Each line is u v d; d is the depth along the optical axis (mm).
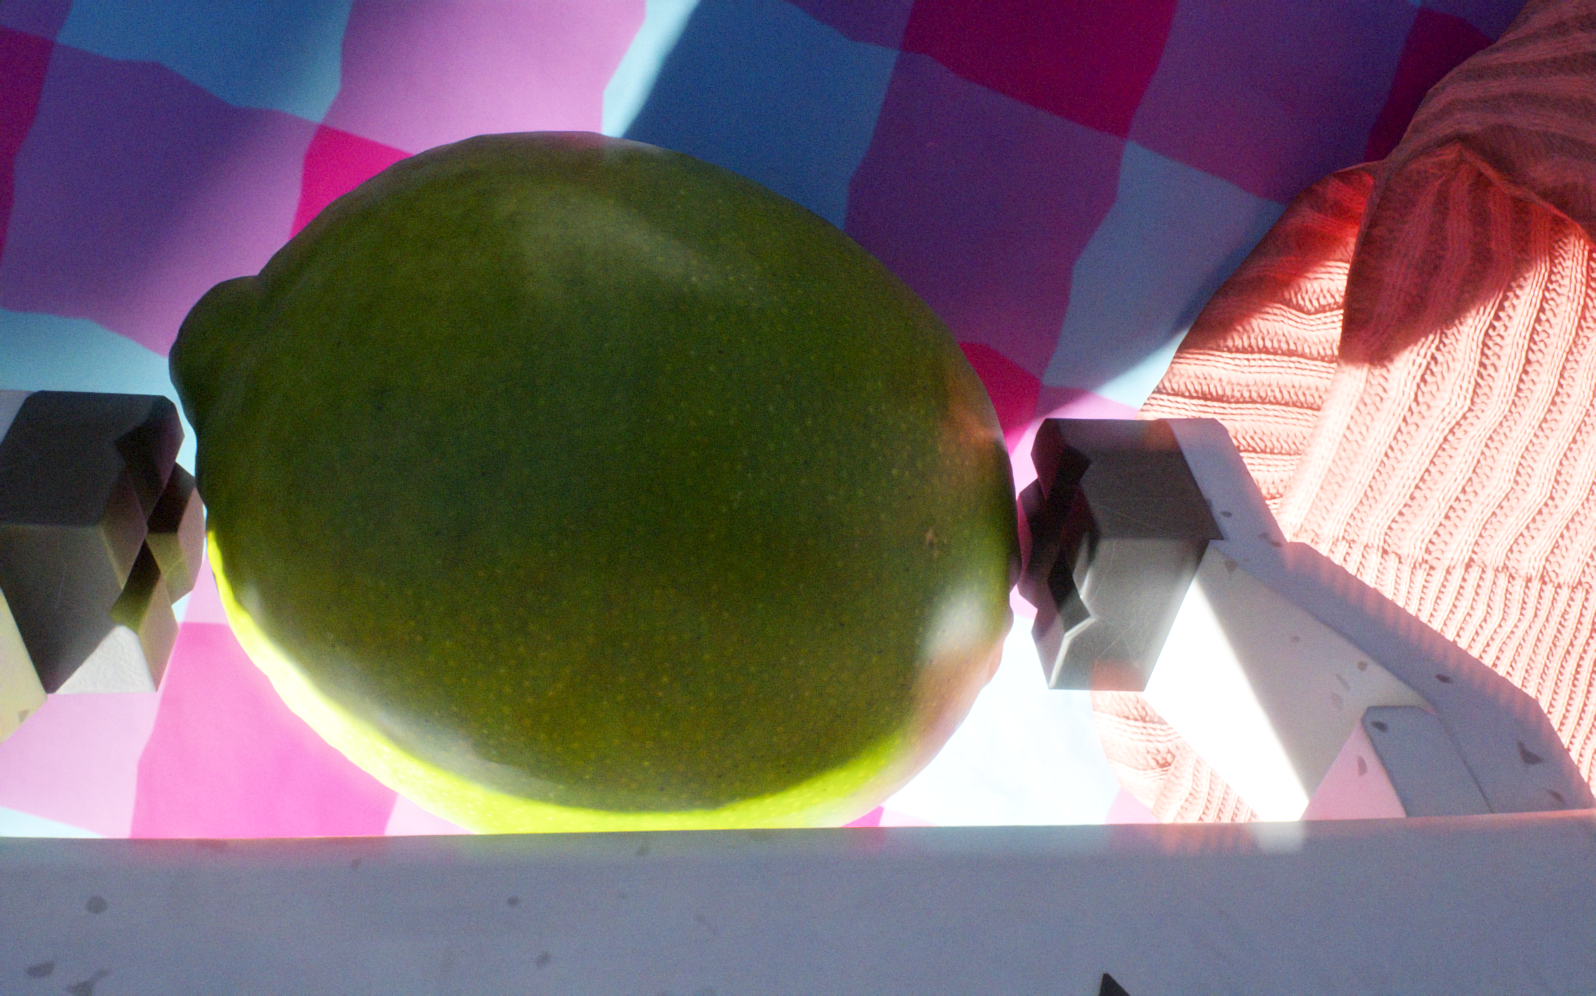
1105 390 142
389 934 57
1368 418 127
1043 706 147
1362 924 62
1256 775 100
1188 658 102
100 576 90
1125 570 98
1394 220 123
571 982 56
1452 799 78
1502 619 137
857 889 61
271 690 137
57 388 129
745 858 63
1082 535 100
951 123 136
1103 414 143
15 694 94
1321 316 138
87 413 95
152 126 126
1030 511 114
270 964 56
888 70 134
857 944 59
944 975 58
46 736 134
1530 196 120
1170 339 142
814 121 133
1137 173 138
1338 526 132
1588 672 140
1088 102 137
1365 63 139
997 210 138
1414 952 61
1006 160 137
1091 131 137
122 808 137
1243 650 97
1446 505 132
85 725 135
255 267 129
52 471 90
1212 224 140
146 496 98
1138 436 105
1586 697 141
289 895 59
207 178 127
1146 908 62
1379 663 87
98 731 135
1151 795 146
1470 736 82
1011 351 141
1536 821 69
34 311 127
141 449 96
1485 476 131
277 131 128
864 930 59
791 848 63
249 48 126
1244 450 140
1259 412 139
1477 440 129
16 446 92
